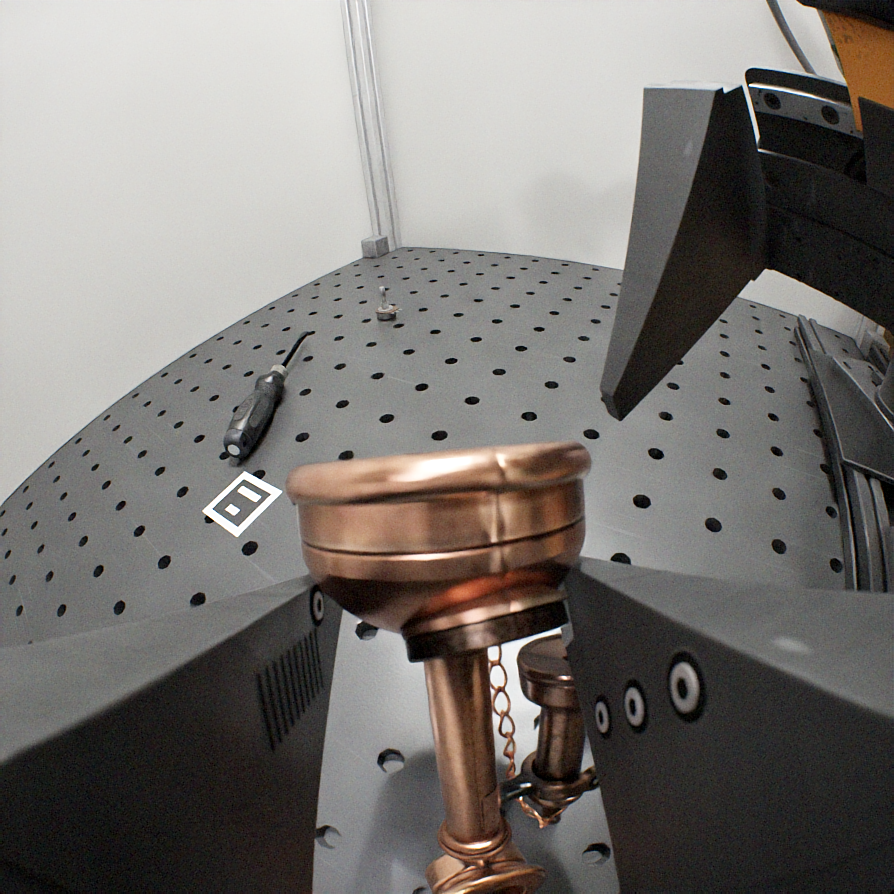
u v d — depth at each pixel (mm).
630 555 222
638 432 301
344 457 321
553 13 365
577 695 76
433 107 571
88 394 402
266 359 461
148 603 217
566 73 433
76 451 367
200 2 259
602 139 481
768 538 210
